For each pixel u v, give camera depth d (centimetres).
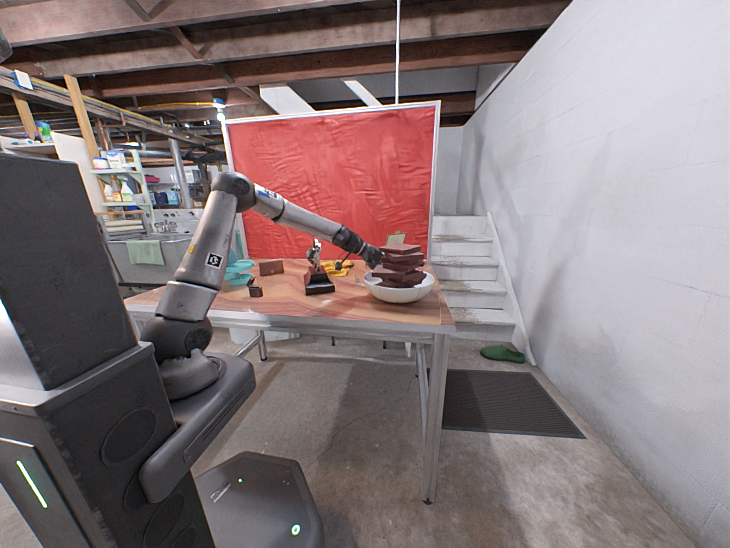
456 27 162.1
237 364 54.3
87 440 27.9
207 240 49.3
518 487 92.4
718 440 71.1
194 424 40.1
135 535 33.3
